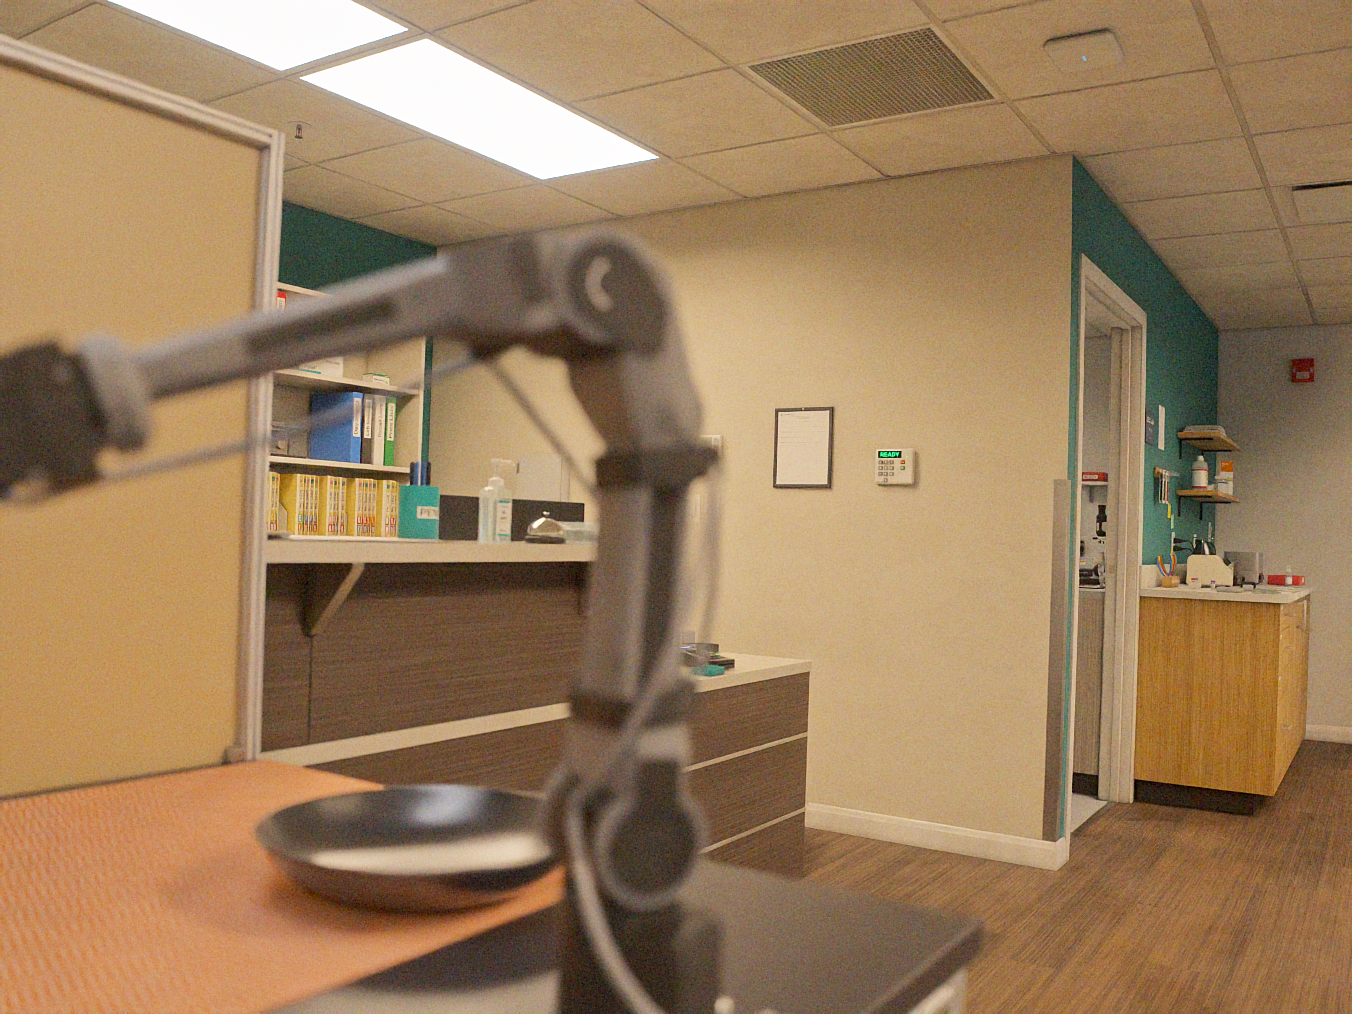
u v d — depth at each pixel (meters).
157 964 0.763
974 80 3.284
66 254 1.247
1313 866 3.869
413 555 1.832
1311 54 2.970
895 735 4.132
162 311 1.348
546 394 5.075
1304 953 3.017
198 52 3.214
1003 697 3.920
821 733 4.293
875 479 4.182
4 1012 0.671
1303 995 2.724
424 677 2.029
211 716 1.414
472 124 3.785
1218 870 3.814
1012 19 2.865
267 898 0.912
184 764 1.382
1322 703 6.486
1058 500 3.838
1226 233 4.748
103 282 1.285
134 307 1.318
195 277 1.384
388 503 4.825
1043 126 3.611
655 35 3.047
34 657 1.226
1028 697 3.873
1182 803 4.771
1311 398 6.570
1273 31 2.843
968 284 4.035
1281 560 6.633
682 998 0.568
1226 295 5.908
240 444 0.554
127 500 1.316
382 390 4.816
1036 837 3.840
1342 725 6.424
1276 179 4.007
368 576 1.916
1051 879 3.688
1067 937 3.136
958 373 4.046
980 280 4.012
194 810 1.177
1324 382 6.534
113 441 0.476
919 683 4.089
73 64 1.225
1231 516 6.793
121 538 1.310
